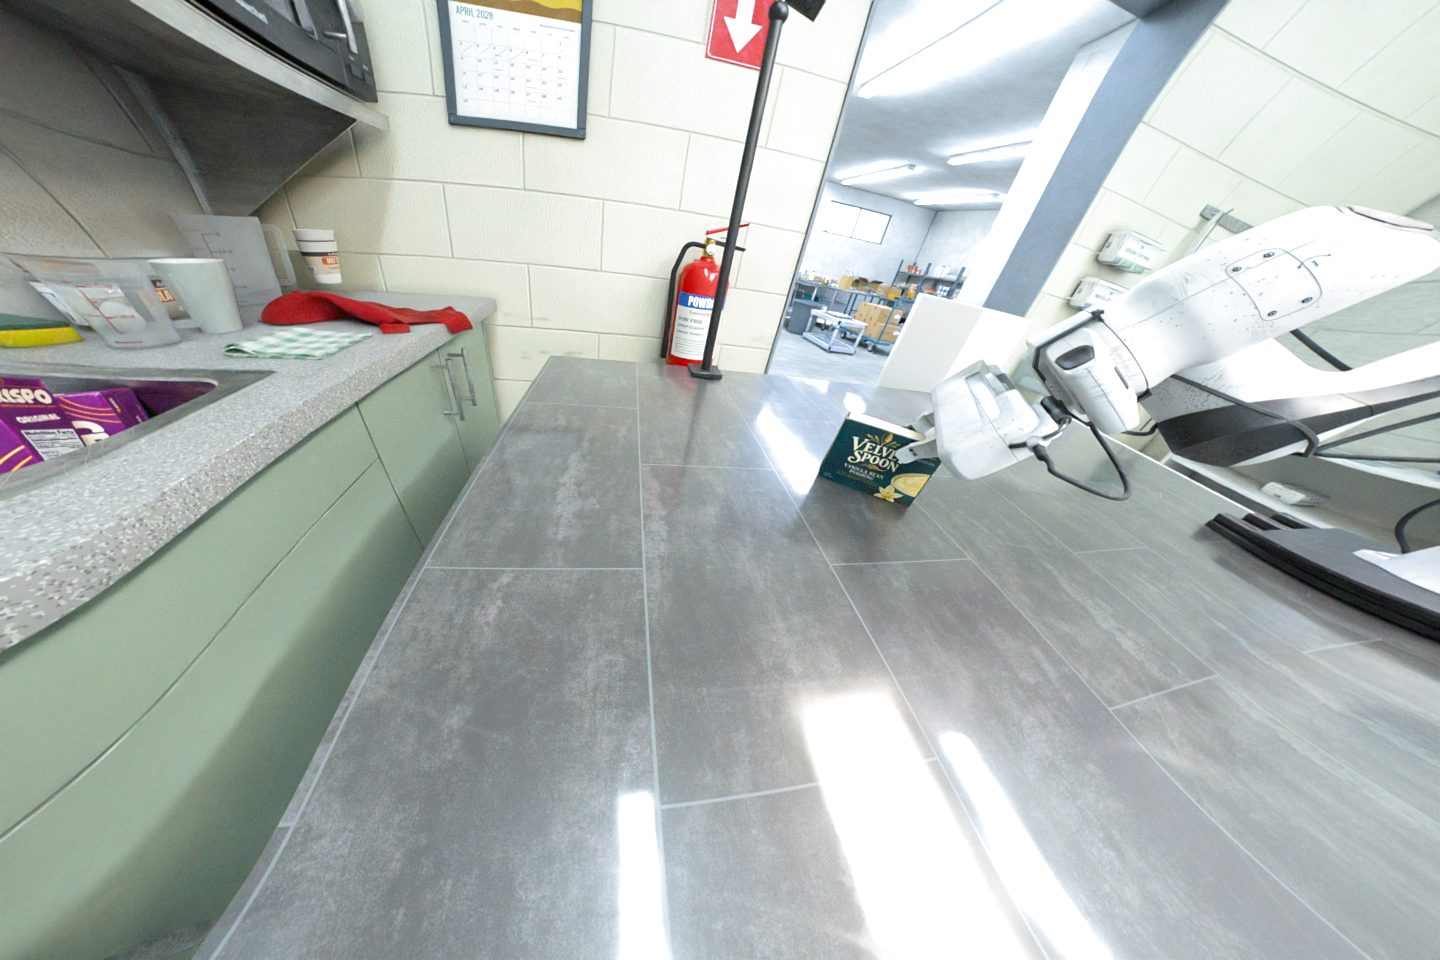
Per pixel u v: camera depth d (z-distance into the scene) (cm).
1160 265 122.5
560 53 69.2
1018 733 20.0
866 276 958.4
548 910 11.8
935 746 19.1
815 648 24.0
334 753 14.8
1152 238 114.8
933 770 18.0
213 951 9.8
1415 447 118.2
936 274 841.5
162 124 57.2
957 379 39.1
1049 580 32.8
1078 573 34.3
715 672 21.7
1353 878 15.4
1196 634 28.4
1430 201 119.5
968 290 326.3
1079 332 24.6
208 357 44.2
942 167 539.8
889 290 764.0
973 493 45.7
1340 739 21.2
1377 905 14.8
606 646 22.2
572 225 93.8
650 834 14.5
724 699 20.4
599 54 70.6
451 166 80.4
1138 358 22.6
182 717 26.1
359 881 11.4
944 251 850.7
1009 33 217.2
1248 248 18.2
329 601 46.2
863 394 75.6
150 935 24.3
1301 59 85.5
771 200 96.4
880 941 11.9
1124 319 22.8
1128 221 109.9
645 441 45.1
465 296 101.0
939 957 11.7
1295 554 38.2
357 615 52.0
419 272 94.7
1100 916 13.0
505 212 89.2
